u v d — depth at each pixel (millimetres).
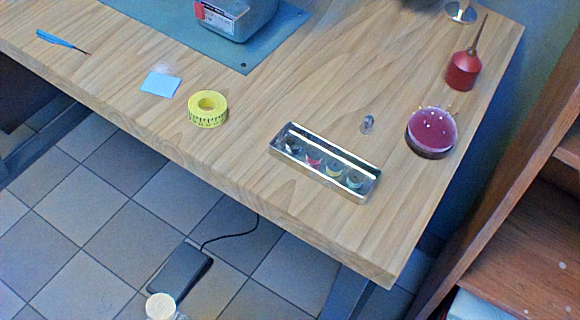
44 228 1403
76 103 1657
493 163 1148
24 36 756
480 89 777
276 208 617
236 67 749
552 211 1026
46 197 1465
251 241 1450
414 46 823
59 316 1255
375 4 883
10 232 1382
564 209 1033
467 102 756
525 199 1039
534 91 980
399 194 642
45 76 744
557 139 628
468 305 1031
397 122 716
